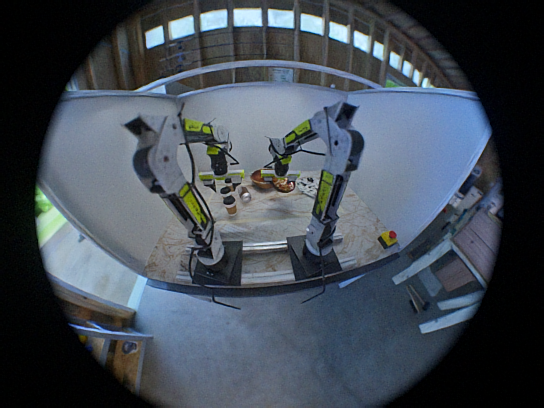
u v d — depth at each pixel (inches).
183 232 21.90
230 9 18.35
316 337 24.45
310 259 15.20
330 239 14.33
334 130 7.32
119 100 8.84
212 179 18.33
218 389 12.27
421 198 12.95
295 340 24.46
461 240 11.33
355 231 21.31
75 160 4.92
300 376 15.91
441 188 9.32
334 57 37.70
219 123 30.28
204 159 36.72
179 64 32.48
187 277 14.06
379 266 15.13
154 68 29.42
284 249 19.04
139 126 4.88
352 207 26.97
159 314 26.20
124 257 11.48
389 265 38.66
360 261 16.38
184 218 11.07
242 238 21.26
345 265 15.23
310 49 35.66
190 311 29.69
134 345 13.02
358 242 19.28
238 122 30.86
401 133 14.74
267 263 17.56
